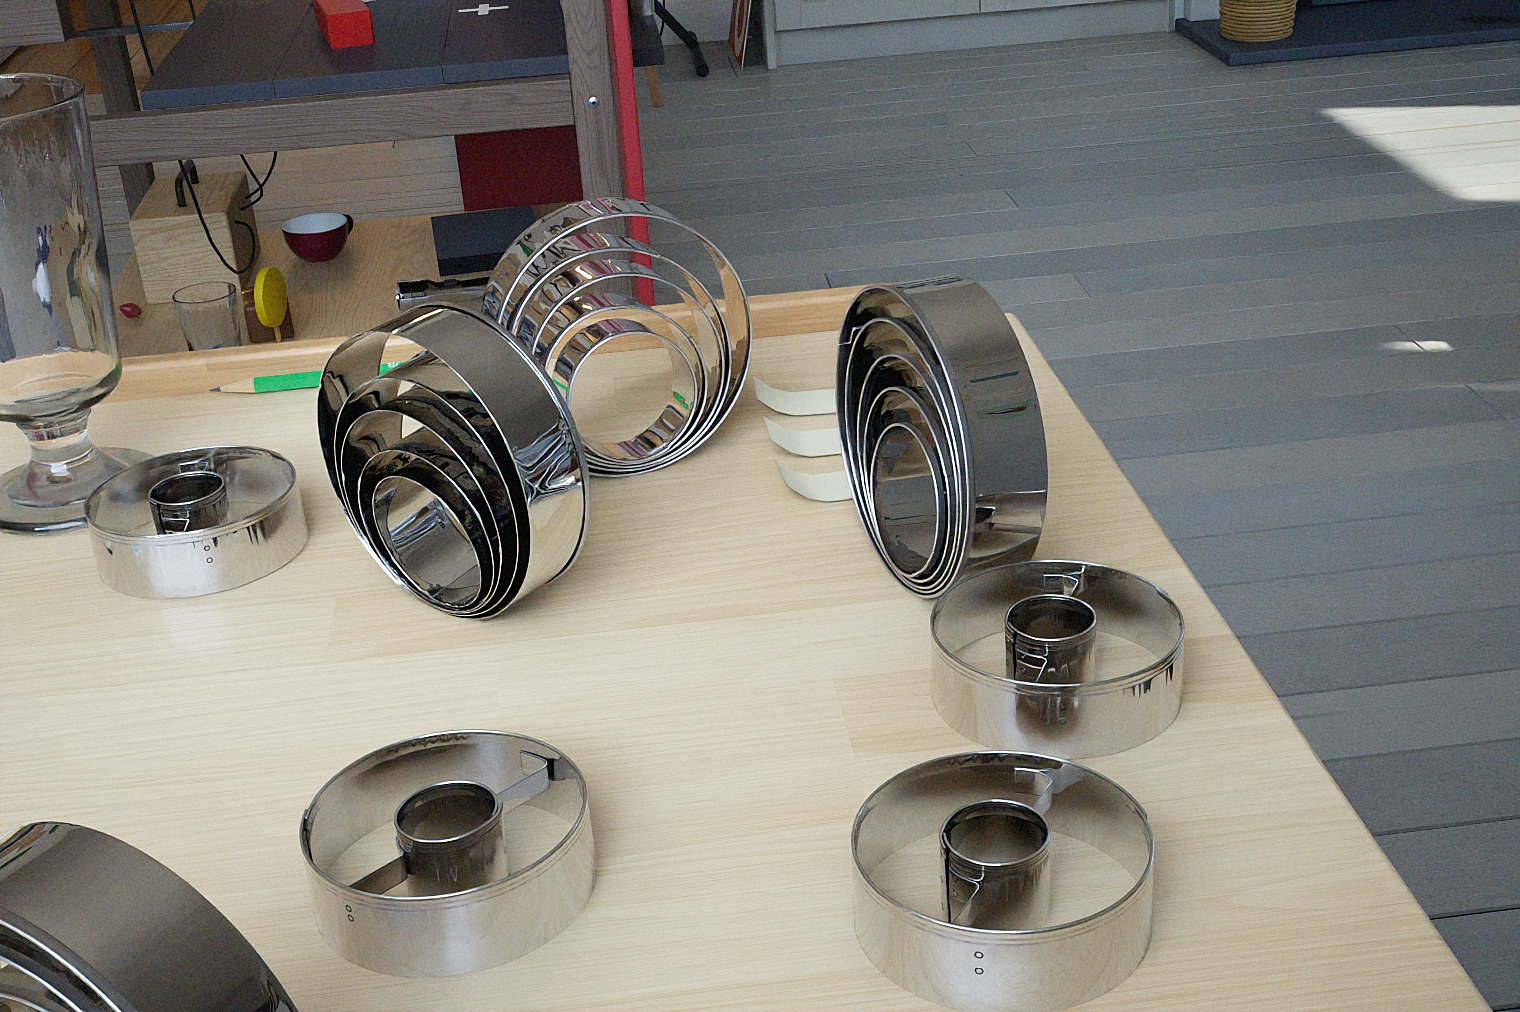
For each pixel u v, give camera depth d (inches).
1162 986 17.68
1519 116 148.25
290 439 30.60
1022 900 18.14
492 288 27.43
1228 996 17.51
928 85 168.78
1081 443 28.59
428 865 18.94
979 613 23.36
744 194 142.48
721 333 28.52
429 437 23.93
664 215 27.52
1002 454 22.39
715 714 22.40
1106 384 105.64
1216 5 178.97
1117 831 19.22
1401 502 90.56
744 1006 17.79
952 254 127.11
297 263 113.37
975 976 17.31
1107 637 23.43
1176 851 19.50
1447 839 67.08
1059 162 144.87
